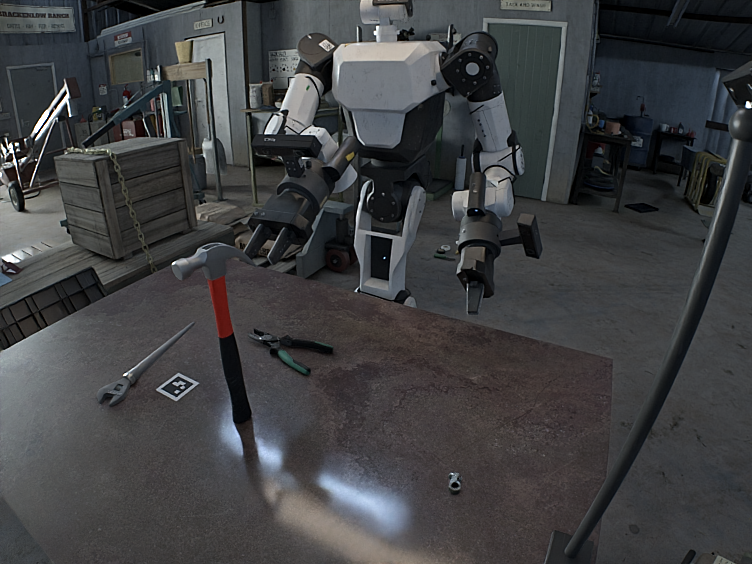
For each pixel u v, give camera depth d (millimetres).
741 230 4273
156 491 574
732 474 1357
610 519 1267
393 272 1216
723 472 1372
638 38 6651
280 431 704
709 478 1358
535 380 828
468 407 762
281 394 789
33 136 4931
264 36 5733
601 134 4355
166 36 6099
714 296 2744
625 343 2237
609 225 4141
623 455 385
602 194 4601
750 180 3797
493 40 951
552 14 3976
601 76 7236
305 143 657
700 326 2376
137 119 6429
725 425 1601
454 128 5043
